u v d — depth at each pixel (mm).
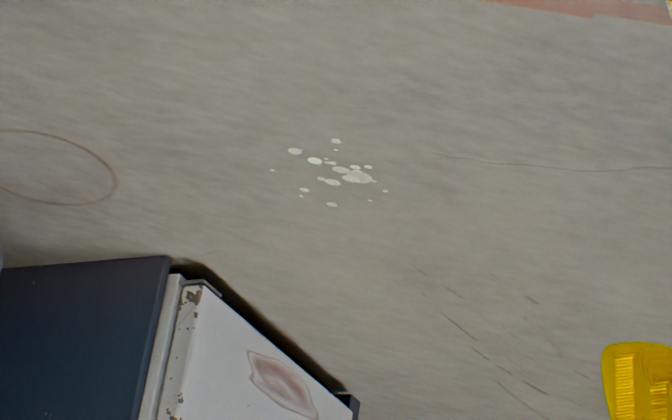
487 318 2518
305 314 2610
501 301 2454
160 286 2462
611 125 1951
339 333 2660
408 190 2179
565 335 2533
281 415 2628
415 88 1944
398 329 2608
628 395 177
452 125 2009
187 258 2484
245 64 1952
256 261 2455
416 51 1871
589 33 1784
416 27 1826
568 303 2425
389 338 2647
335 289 2504
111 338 2451
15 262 2601
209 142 2141
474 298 2458
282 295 2555
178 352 2413
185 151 2174
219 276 2526
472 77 1903
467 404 2867
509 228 2234
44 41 1971
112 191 2315
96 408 2399
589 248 2253
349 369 2798
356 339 2672
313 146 2110
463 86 1924
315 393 2738
